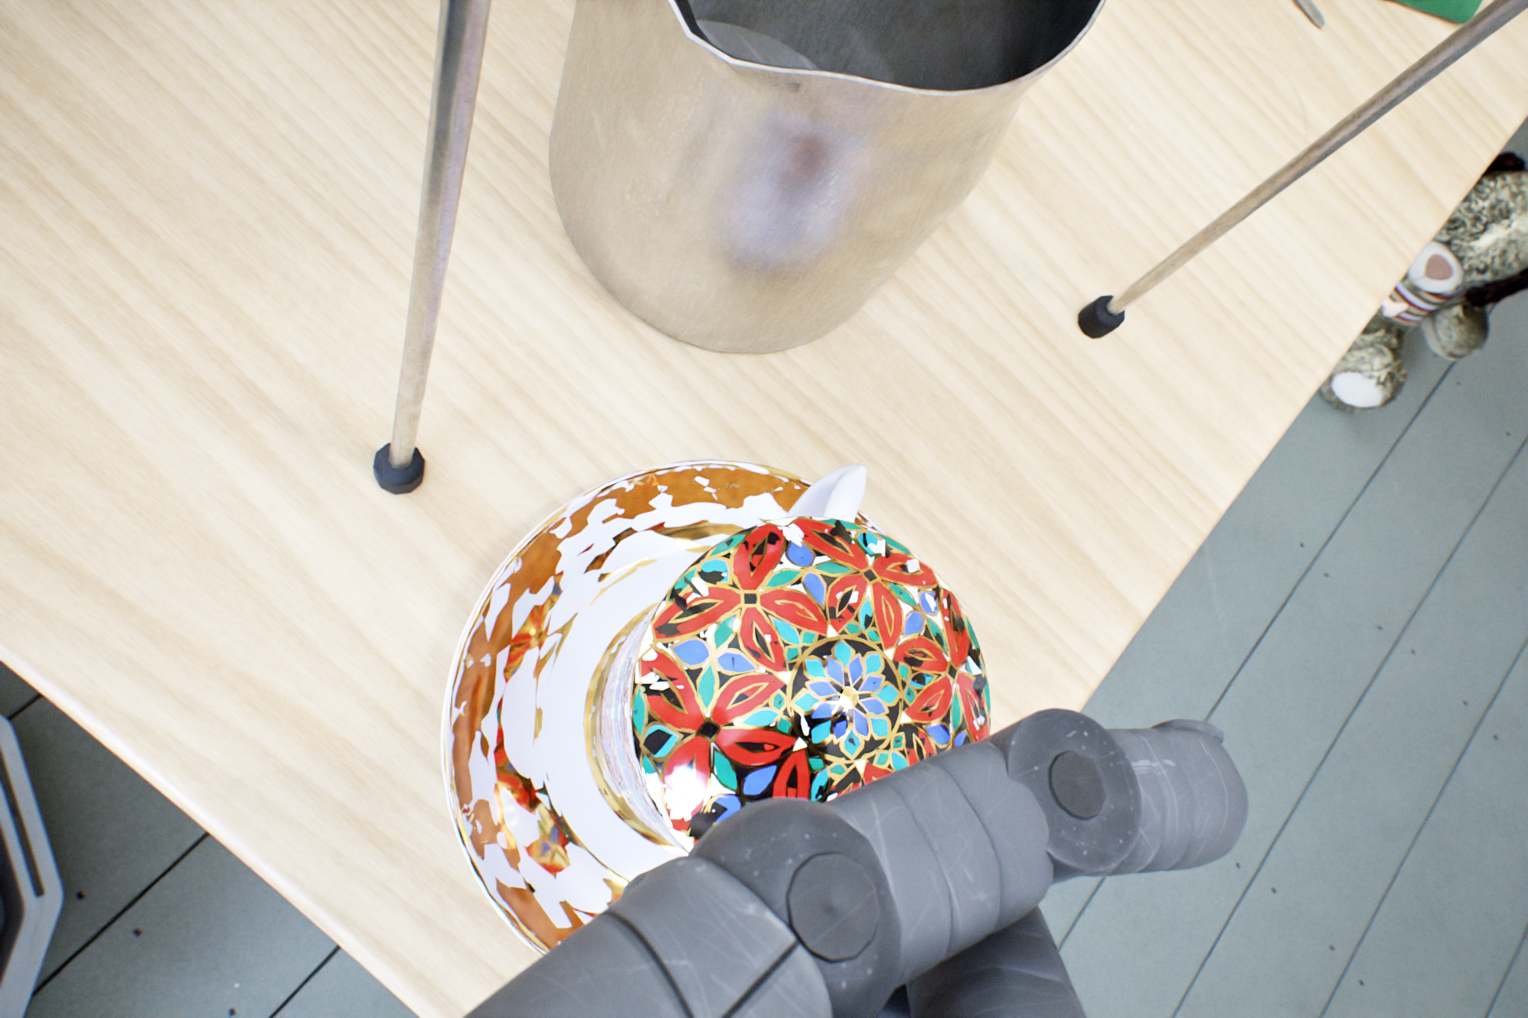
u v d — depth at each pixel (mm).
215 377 335
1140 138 471
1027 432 423
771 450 387
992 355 425
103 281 331
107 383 326
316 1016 1091
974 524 407
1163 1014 1373
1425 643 1626
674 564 359
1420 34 536
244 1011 1074
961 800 144
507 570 328
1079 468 427
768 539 262
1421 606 1638
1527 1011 1543
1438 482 1698
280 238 349
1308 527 1604
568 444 364
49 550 313
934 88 381
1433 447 1710
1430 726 1597
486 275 367
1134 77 476
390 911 321
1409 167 516
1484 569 1690
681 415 379
